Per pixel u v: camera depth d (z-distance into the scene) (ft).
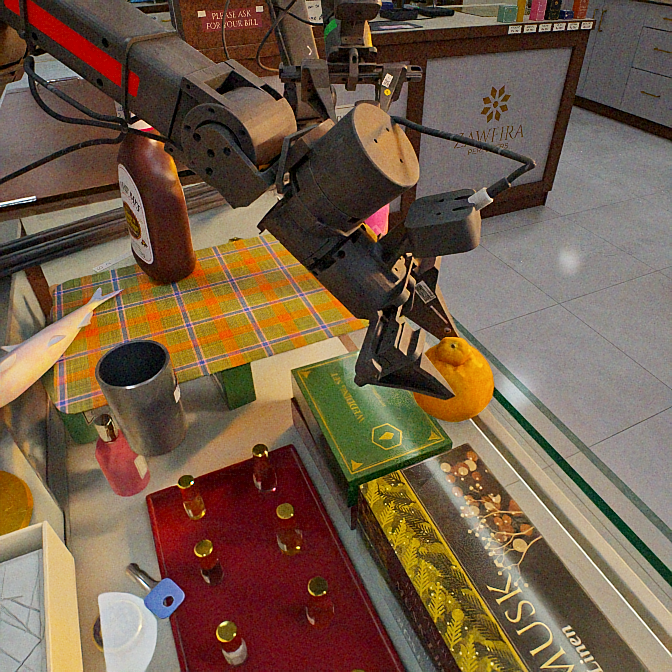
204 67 1.133
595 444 4.923
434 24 6.499
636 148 11.445
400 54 6.274
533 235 8.210
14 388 1.510
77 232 2.303
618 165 10.608
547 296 6.877
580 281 7.156
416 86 6.614
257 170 1.089
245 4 5.216
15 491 1.277
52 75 18.471
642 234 8.229
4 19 1.139
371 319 1.266
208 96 1.048
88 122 1.273
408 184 1.045
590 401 5.368
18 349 1.599
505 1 14.560
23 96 4.642
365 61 1.962
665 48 11.156
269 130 1.116
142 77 1.090
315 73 1.850
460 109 7.174
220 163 1.099
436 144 7.354
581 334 6.240
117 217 2.457
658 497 4.442
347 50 1.888
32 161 3.250
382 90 1.904
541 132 8.046
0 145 3.534
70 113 4.112
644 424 5.105
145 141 1.785
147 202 1.818
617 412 5.239
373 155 0.990
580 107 14.033
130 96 1.133
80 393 1.589
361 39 1.893
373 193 1.038
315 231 1.144
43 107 1.210
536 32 6.794
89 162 3.200
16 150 3.434
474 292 6.968
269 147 1.126
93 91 4.677
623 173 10.263
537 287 7.048
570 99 7.813
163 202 1.830
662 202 9.189
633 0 11.507
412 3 19.612
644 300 6.785
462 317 6.536
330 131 1.049
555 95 7.728
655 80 11.607
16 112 4.208
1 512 1.219
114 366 1.353
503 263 7.546
